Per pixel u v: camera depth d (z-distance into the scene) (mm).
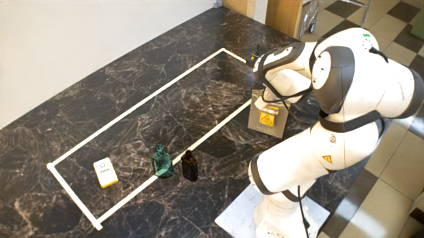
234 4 2088
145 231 1029
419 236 1638
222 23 1936
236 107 1436
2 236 984
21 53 1239
